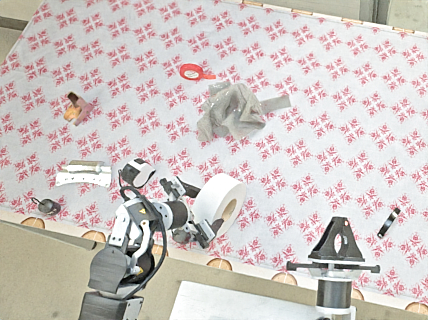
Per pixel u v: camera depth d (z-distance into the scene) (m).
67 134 1.137
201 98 1.187
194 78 1.199
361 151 1.129
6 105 1.170
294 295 1.665
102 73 1.215
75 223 1.042
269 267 1.007
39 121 1.151
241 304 1.206
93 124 1.150
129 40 1.262
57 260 1.706
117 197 1.070
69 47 1.249
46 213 1.025
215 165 1.108
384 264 1.013
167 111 1.169
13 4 1.968
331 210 1.064
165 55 1.242
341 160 1.118
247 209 1.062
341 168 1.109
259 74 1.220
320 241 0.702
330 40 1.272
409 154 1.127
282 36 1.275
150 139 1.135
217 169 1.103
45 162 1.105
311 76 1.220
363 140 1.142
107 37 1.265
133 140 1.133
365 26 1.294
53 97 1.182
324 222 1.052
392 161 1.119
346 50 1.258
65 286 1.667
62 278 1.679
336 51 1.256
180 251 1.020
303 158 1.119
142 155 1.116
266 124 1.157
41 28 1.275
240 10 1.312
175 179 0.892
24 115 1.158
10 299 1.645
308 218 1.055
